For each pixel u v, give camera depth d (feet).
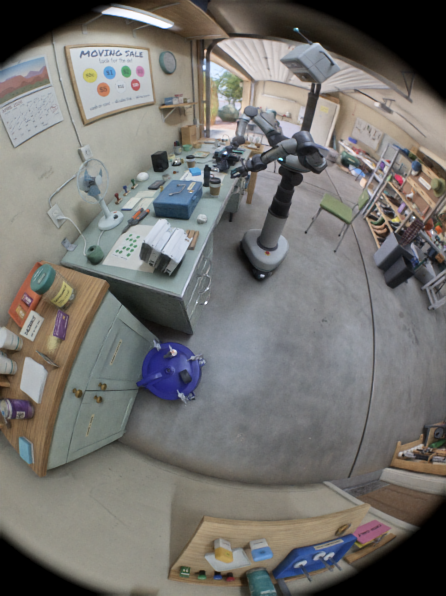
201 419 3.451
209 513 1.423
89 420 1.834
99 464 1.872
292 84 6.897
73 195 2.129
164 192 2.523
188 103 2.862
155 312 3.179
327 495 1.667
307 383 3.697
